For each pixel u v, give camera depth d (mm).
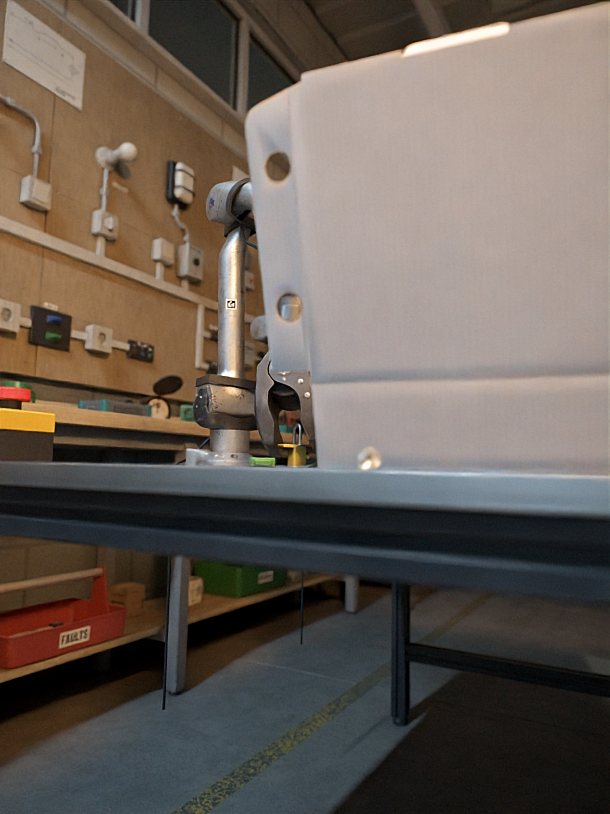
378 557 334
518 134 422
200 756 1483
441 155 442
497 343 449
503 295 442
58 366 1973
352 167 467
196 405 964
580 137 408
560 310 430
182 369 2499
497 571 301
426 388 474
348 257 480
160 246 2348
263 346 3033
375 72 450
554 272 428
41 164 1942
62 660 1606
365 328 484
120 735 1588
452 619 2919
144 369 2310
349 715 1753
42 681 1925
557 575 288
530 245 430
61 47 2019
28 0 1918
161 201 2424
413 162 450
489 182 434
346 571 342
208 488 385
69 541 459
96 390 2157
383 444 494
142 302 2313
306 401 764
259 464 744
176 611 1894
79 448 2010
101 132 2164
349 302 485
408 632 1728
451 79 432
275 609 3052
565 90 407
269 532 382
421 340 470
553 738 1624
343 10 3709
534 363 442
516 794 1336
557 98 409
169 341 2437
